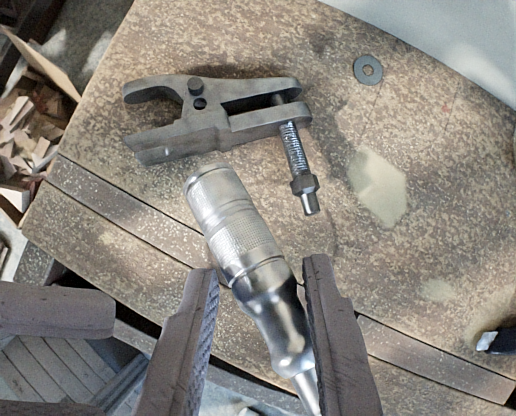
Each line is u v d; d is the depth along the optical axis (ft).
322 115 1.172
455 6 0.788
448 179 1.055
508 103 0.996
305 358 0.414
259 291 0.468
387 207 1.096
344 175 1.139
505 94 0.967
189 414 0.308
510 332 0.884
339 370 0.290
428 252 1.048
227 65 1.256
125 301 1.248
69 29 4.609
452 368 0.968
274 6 1.242
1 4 4.771
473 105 1.052
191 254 1.219
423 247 1.054
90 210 1.311
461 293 1.000
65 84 3.052
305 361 0.413
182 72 1.287
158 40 1.319
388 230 1.089
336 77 1.173
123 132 1.310
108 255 1.277
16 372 2.339
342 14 1.187
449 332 0.992
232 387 1.359
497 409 0.876
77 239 1.308
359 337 0.324
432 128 1.084
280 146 1.192
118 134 1.313
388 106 1.126
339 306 0.379
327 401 0.262
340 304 0.381
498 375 0.907
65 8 4.668
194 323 0.414
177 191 1.248
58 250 1.320
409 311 1.040
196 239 1.220
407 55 1.124
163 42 1.314
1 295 0.285
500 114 1.022
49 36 4.669
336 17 1.191
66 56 4.569
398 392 1.006
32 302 0.297
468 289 0.994
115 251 1.273
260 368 1.127
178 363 0.349
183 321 0.416
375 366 1.041
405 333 1.037
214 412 3.725
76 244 1.307
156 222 1.254
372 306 1.072
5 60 3.870
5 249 4.424
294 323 0.446
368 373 0.276
